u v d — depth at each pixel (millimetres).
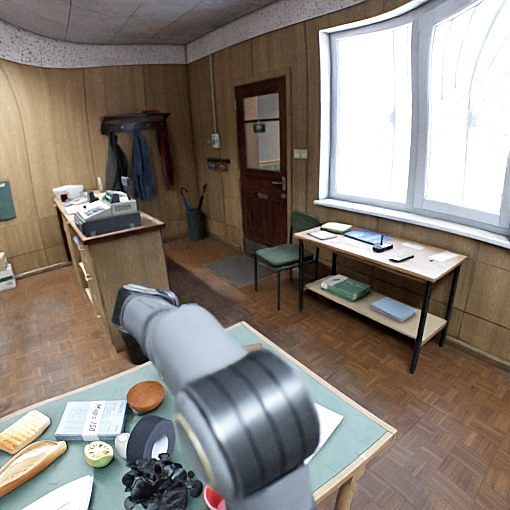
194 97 4554
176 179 4890
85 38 3440
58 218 4033
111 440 884
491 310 2052
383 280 2775
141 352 2332
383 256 2173
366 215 2753
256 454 188
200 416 194
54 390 2091
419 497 1339
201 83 4315
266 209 3872
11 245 3778
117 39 3624
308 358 2365
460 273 2208
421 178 2390
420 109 2232
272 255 3060
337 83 2786
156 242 2464
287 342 2553
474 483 1403
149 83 4273
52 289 3632
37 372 2260
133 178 4488
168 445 820
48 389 2095
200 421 192
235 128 3926
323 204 3057
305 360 2346
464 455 1504
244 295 3310
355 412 962
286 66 3031
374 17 2162
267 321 2843
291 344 2527
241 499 192
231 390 206
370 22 2275
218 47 3783
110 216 2248
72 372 2289
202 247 4758
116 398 1053
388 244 2305
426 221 2319
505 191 1891
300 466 226
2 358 2401
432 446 1565
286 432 199
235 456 181
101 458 766
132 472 617
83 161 4073
